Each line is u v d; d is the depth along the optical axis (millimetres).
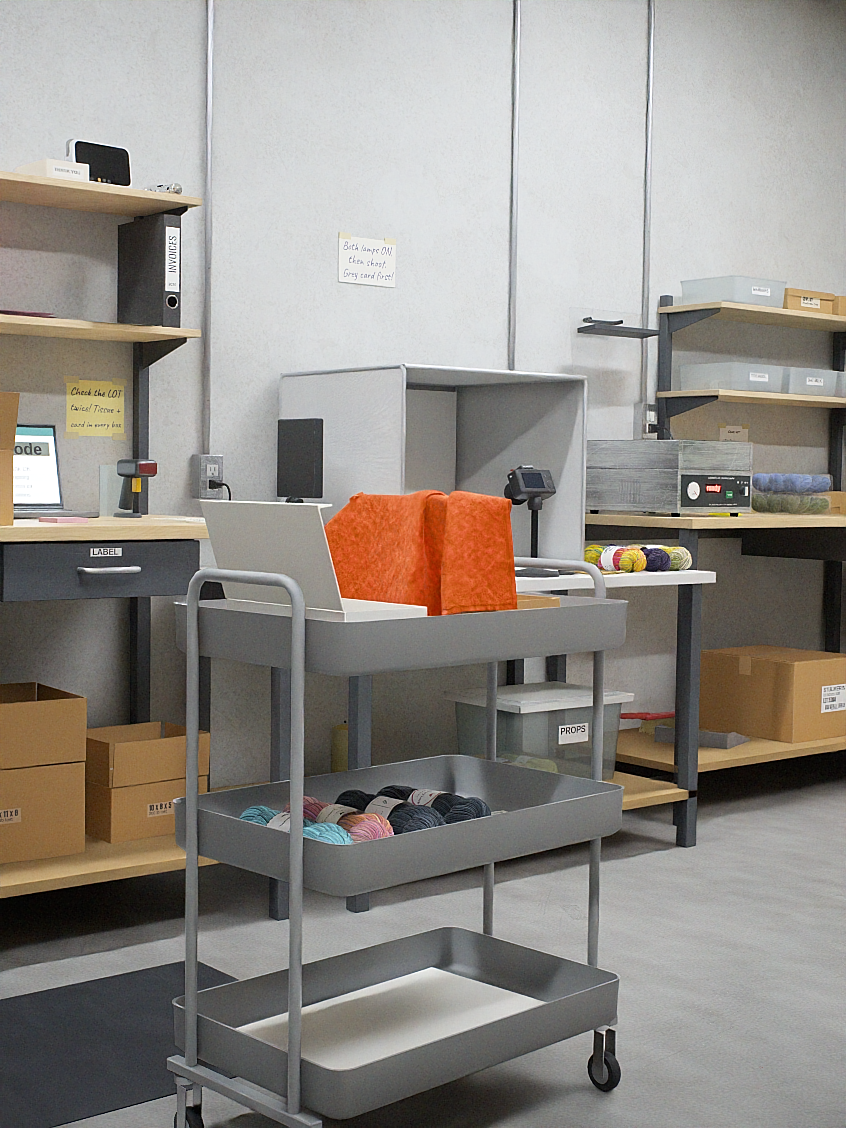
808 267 5770
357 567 2541
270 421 4365
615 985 2552
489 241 4821
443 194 4701
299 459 3999
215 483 4182
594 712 2606
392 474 3952
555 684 4621
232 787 4298
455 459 4725
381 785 2713
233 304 4273
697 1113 2528
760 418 5646
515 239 4858
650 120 5196
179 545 3357
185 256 4174
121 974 3178
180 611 2365
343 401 4109
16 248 3882
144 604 4085
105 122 4012
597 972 2611
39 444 3882
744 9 5485
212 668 4291
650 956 3360
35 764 3372
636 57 5170
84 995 3028
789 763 5678
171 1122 2464
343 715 4571
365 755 3652
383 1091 2199
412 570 2432
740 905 3772
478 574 2356
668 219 5302
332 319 4476
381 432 3984
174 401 4176
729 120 5465
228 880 3939
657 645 5374
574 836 2463
